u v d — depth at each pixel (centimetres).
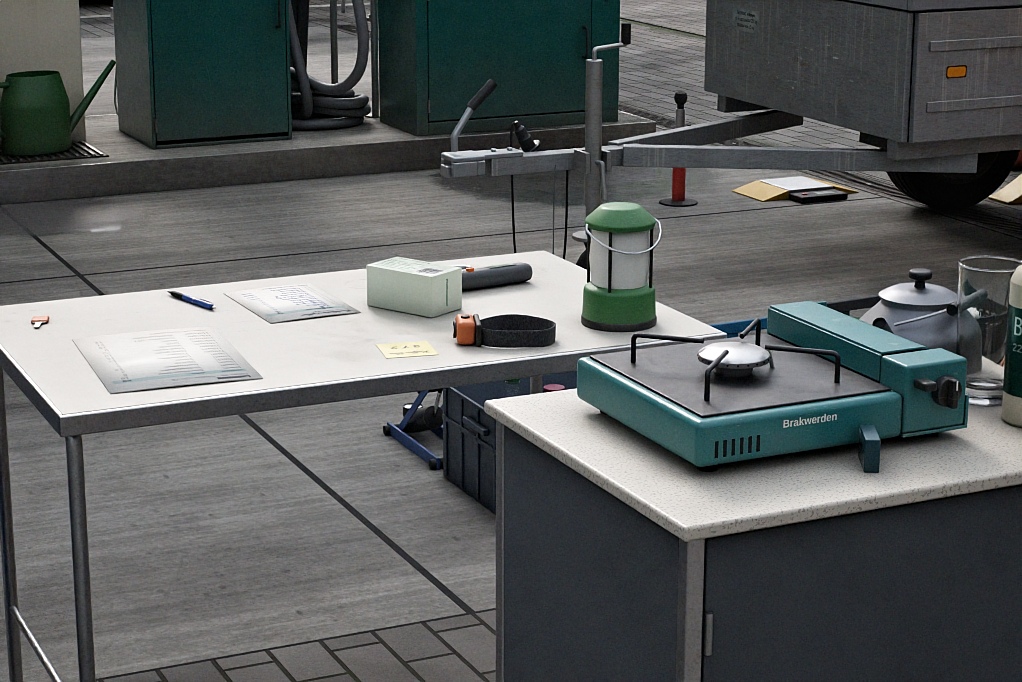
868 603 214.6
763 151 606.0
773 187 771.6
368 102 910.2
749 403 218.6
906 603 216.8
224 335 308.2
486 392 462.3
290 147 800.0
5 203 753.7
